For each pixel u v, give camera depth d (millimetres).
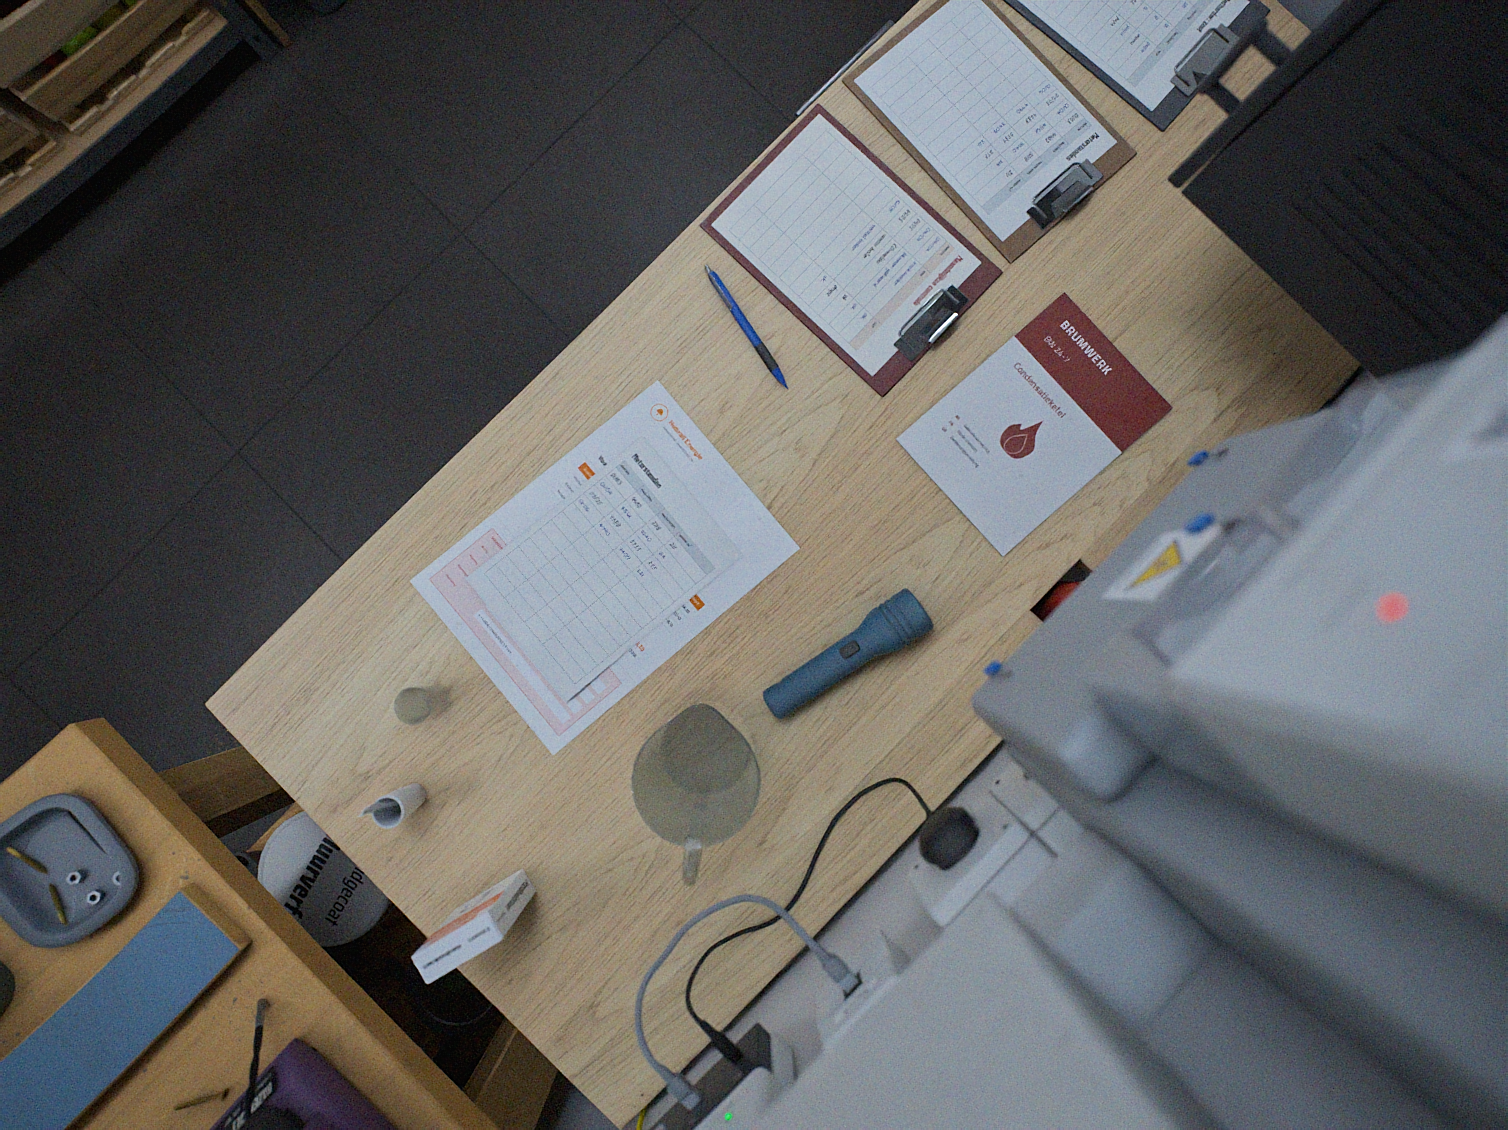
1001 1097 268
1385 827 210
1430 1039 203
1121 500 825
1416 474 247
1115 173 844
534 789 810
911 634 779
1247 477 454
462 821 808
